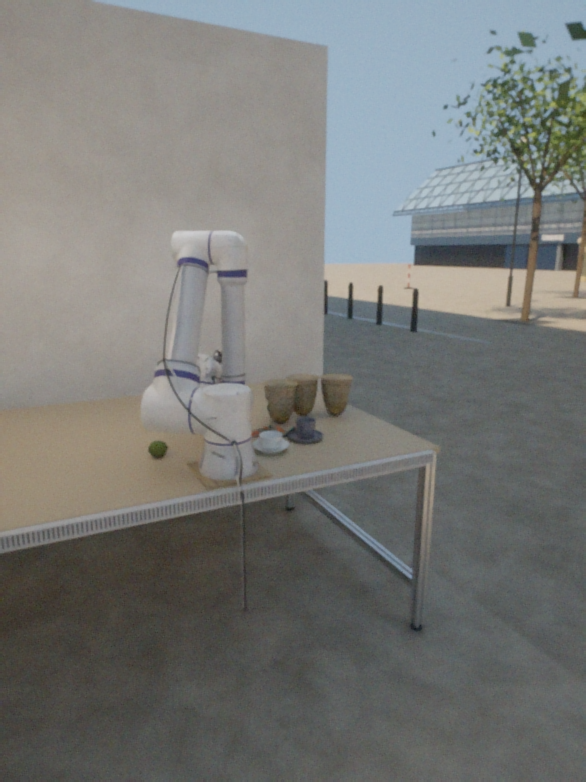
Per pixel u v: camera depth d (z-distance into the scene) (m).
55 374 2.859
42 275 2.735
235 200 3.090
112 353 2.966
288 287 3.349
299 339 3.459
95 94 2.672
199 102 2.894
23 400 2.817
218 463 1.794
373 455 2.042
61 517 1.558
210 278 3.120
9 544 1.472
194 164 2.949
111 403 2.730
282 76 3.061
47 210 2.685
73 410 2.608
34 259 2.704
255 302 3.273
